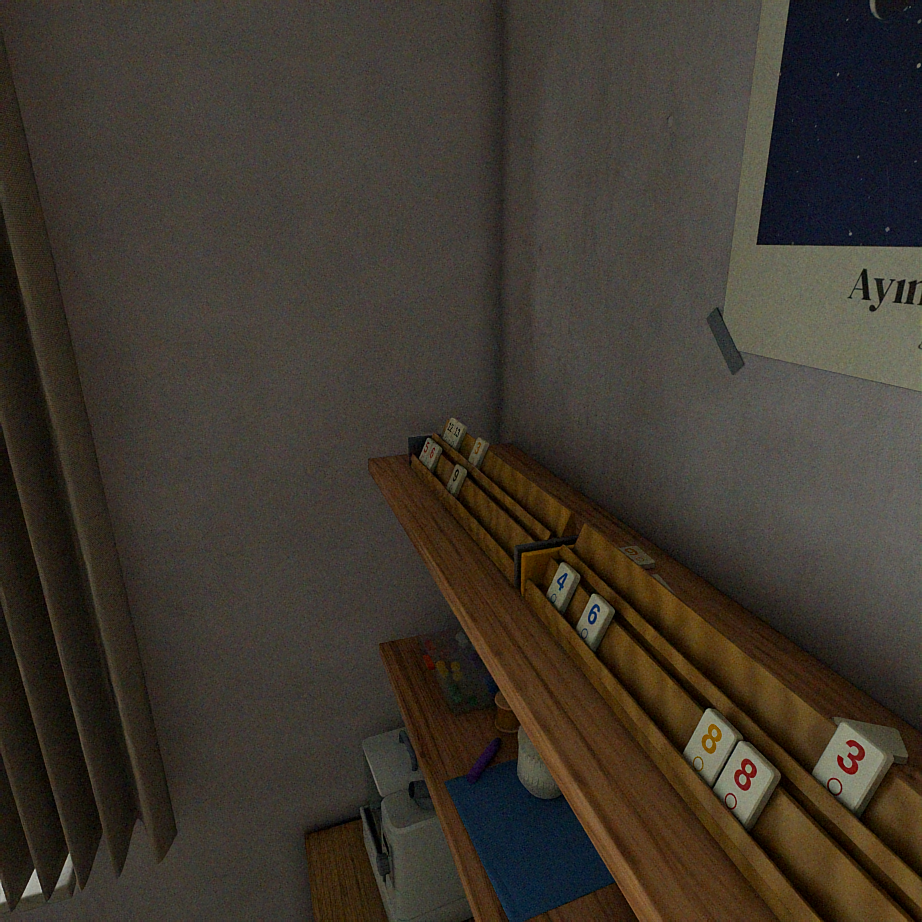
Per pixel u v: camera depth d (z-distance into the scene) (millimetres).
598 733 437
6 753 837
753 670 398
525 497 706
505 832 753
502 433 1121
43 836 914
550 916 659
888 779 315
